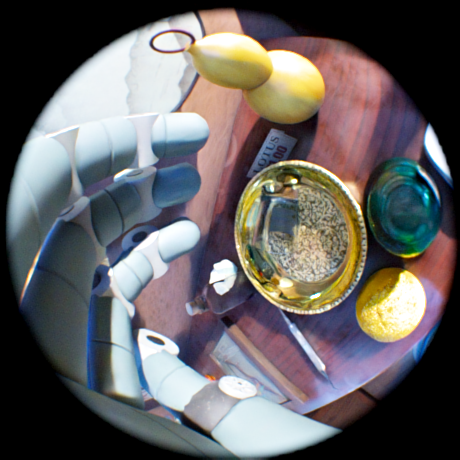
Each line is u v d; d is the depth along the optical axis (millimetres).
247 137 242
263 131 222
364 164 148
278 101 134
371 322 131
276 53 114
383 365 143
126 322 80
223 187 292
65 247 52
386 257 146
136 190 96
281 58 111
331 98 151
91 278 62
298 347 238
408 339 123
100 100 104
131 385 53
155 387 70
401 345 129
